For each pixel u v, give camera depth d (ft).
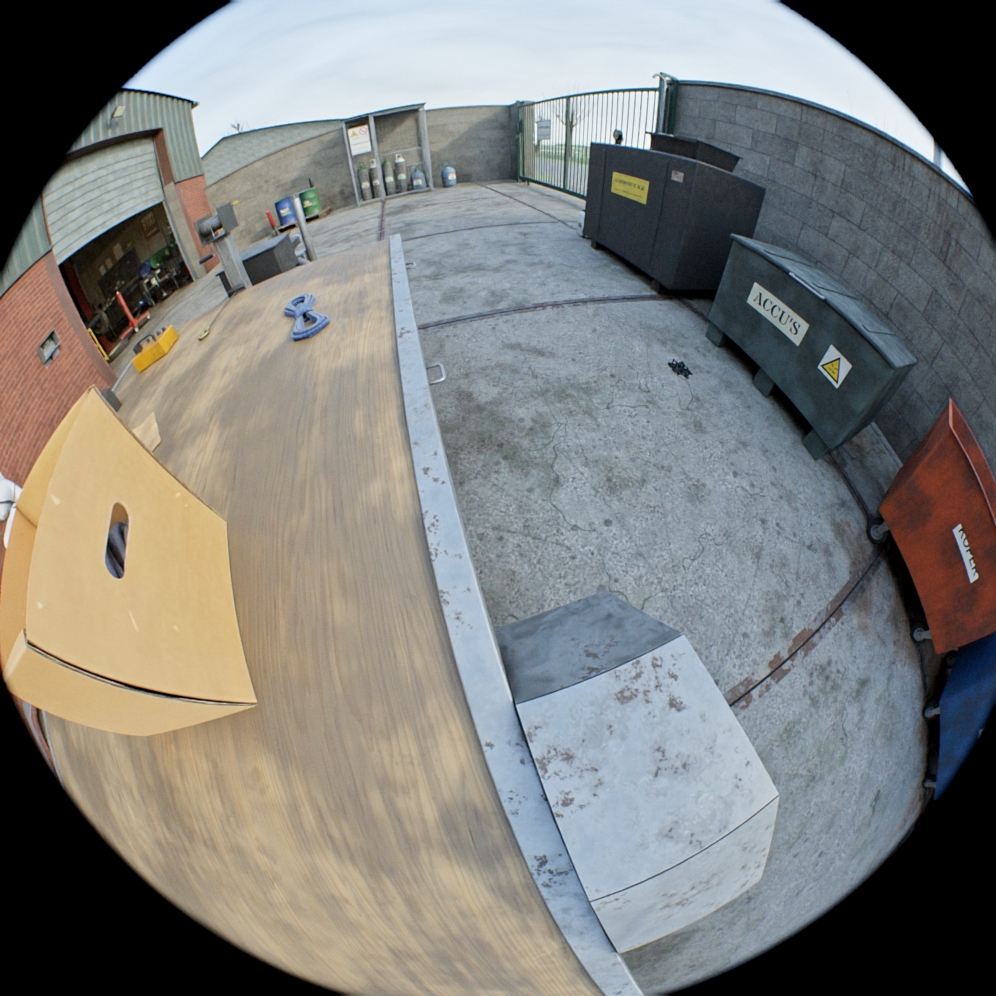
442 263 7.305
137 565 0.636
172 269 13.302
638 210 5.471
